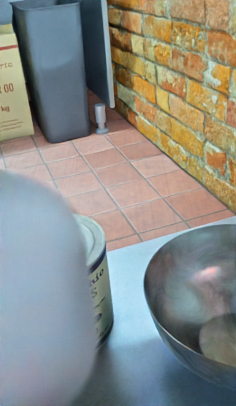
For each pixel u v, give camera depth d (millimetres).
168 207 1376
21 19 1728
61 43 1714
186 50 1368
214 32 1179
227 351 580
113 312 647
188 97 1413
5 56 1822
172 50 1444
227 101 1206
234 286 649
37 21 1646
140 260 767
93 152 1800
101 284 567
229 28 1116
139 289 703
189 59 1347
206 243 649
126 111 2047
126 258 775
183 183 1501
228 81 1173
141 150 1770
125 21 1792
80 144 1883
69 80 1798
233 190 1279
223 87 1197
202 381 548
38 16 1638
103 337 606
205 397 528
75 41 1728
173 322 595
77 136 1934
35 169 1707
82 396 545
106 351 602
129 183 1538
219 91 1234
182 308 621
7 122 1954
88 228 605
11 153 1866
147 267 576
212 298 644
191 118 1430
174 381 551
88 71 2076
